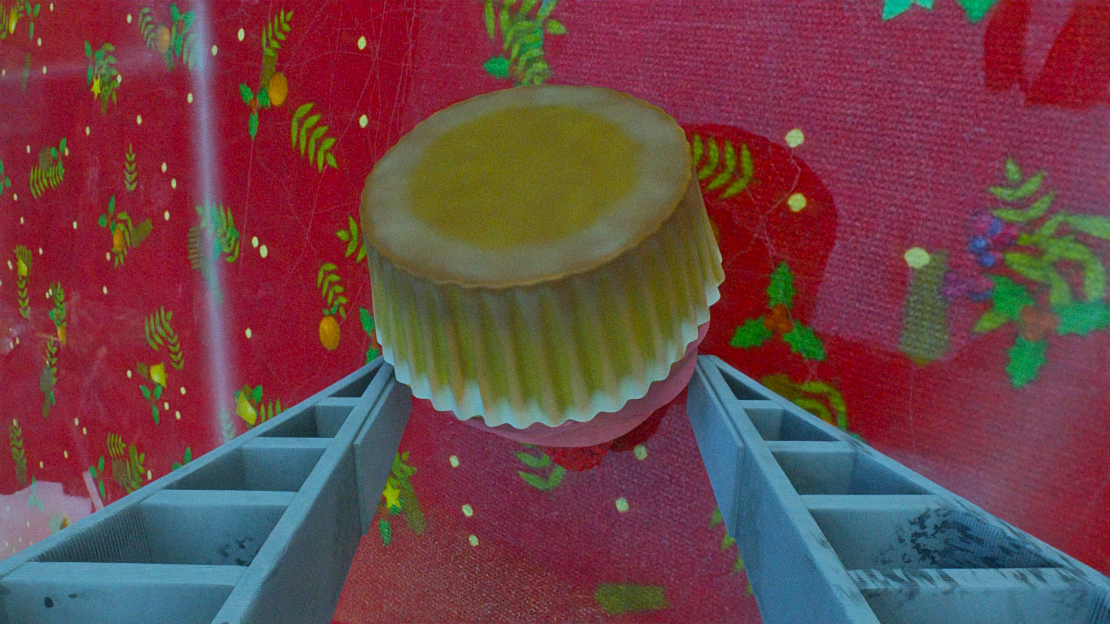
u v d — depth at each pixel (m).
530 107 0.133
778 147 0.145
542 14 0.176
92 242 0.331
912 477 0.096
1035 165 0.121
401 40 0.205
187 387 0.290
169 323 0.295
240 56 0.251
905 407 0.136
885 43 0.132
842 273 0.140
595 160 0.118
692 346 0.131
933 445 0.133
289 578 0.080
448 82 0.196
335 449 0.102
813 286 0.144
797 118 0.142
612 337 0.110
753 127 0.148
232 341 0.268
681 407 0.163
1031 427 0.124
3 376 0.414
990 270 0.126
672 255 0.111
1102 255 0.116
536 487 0.189
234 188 0.259
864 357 0.139
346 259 0.226
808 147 0.142
